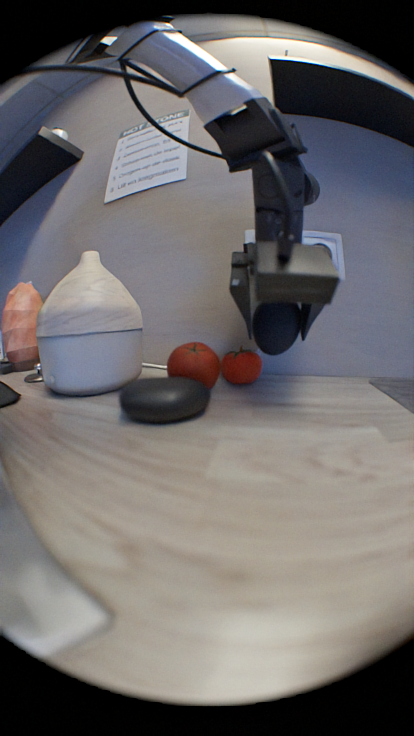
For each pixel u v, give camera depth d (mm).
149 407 162
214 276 351
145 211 359
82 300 211
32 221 451
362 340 305
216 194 321
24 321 337
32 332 356
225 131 131
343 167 244
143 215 361
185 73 63
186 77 68
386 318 285
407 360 283
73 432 146
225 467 117
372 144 198
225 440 148
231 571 51
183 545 63
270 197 167
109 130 333
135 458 123
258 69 180
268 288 156
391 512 58
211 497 92
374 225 258
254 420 179
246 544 63
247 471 112
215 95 88
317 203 280
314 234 288
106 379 236
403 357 285
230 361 274
